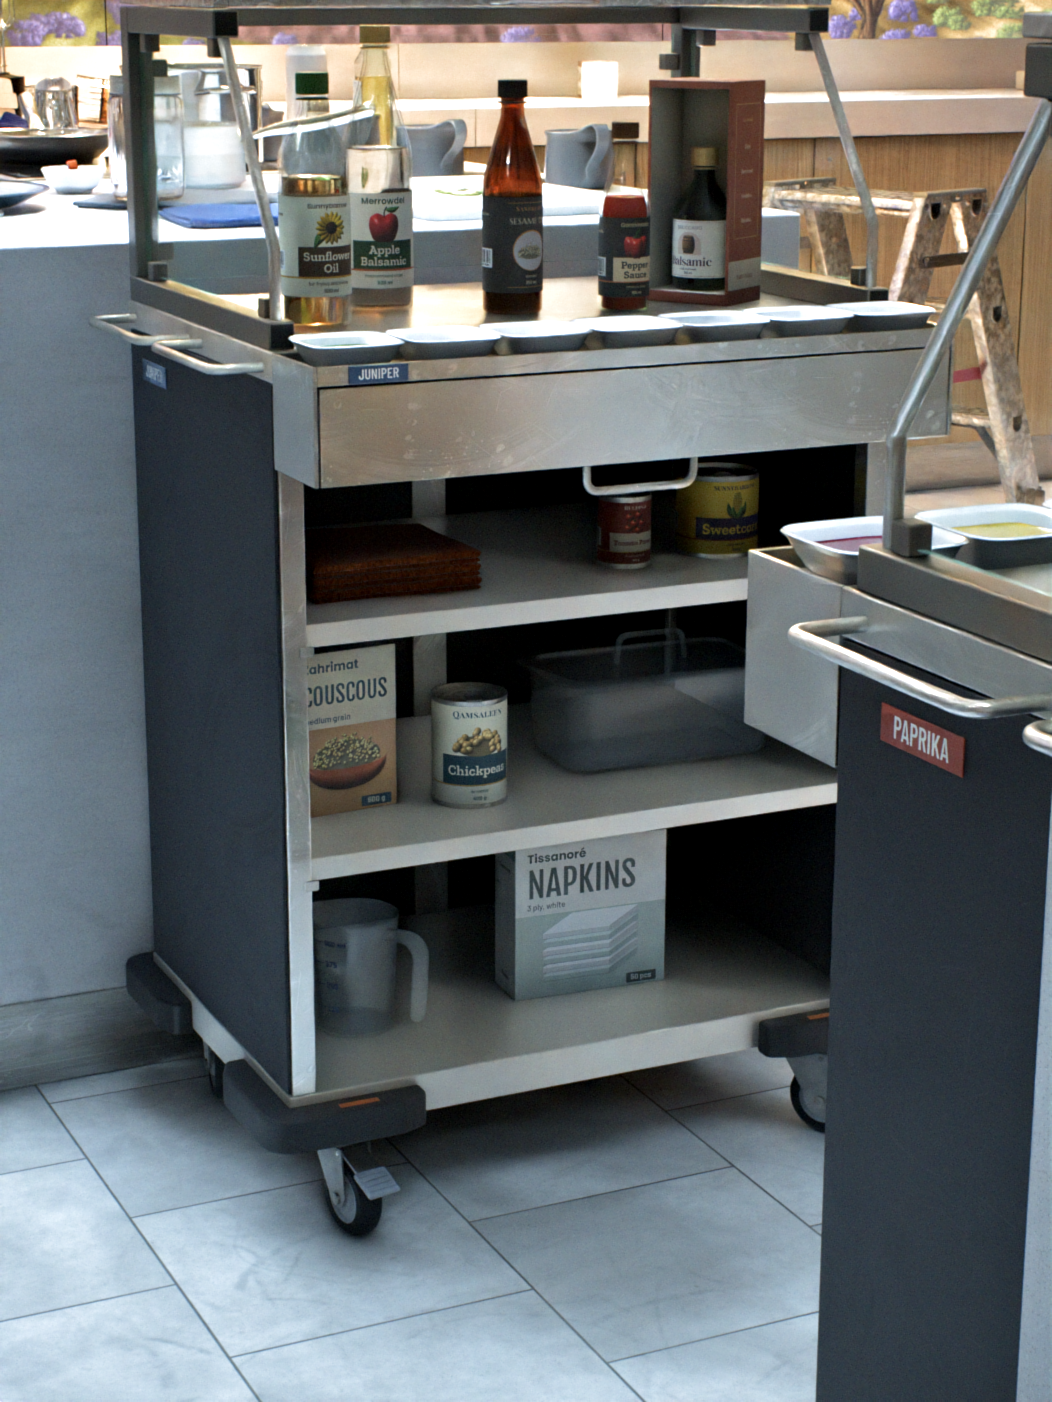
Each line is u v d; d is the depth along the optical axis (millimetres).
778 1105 2852
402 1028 2658
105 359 2728
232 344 2395
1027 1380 979
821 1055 2753
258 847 2491
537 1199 2631
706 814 2621
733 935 2918
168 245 2659
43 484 2733
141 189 2628
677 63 2853
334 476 2247
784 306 2633
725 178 2671
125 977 2909
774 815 2864
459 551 2506
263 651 2413
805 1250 2527
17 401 2699
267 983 2512
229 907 2595
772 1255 2517
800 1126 2800
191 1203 2621
